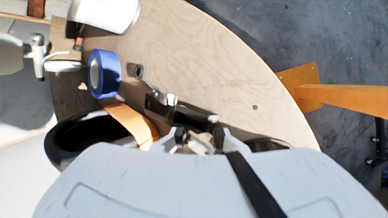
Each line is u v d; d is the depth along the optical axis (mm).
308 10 431
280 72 698
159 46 161
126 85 219
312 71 563
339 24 322
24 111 126
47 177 133
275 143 116
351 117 428
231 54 121
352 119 424
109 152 61
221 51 125
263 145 120
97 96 212
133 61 194
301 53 581
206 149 88
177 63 155
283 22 575
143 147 158
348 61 367
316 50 508
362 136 362
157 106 164
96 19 114
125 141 136
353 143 426
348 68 381
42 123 166
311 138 96
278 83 105
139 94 206
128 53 196
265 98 116
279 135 117
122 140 134
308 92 511
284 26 582
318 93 412
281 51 658
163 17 144
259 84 116
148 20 157
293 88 675
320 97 401
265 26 654
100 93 200
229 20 764
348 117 447
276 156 51
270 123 119
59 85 215
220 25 116
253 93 122
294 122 105
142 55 180
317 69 543
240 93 129
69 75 262
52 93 186
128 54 196
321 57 500
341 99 250
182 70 154
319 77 549
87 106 272
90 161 50
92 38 271
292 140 109
